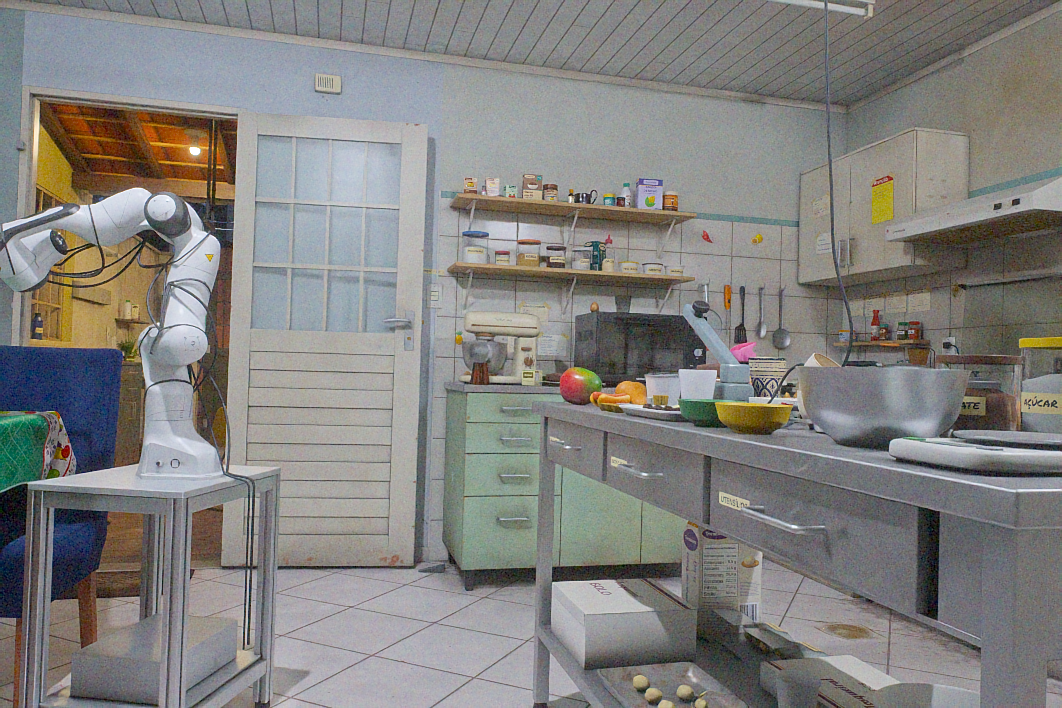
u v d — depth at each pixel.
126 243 7.338
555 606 2.132
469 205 3.855
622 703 1.679
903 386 0.981
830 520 0.956
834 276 4.082
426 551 3.877
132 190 2.048
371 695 2.285
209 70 3.662
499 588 3.439
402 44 3.829
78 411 2.473
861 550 0.899
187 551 1.782
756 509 1.096
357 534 3.697
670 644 1.944
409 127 3.743
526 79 4.041
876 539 0.876
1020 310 3.335
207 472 1.969
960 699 1.513
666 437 1.369
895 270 3.753
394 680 2.399
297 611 3.039
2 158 3.446
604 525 3.494
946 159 3.598
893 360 4.072
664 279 3.975
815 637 2.911
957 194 3.610
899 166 3.641
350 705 2.214
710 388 1.784
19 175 3.462
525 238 4.029
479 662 2.567
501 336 3.991
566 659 1.955
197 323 1.979
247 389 3.626
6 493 2.388
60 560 2.135
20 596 2.025
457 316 3.936
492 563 3.367
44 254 2.026
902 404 0.985
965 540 0.771
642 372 3.696
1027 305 3.302
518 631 2.882
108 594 3.157
